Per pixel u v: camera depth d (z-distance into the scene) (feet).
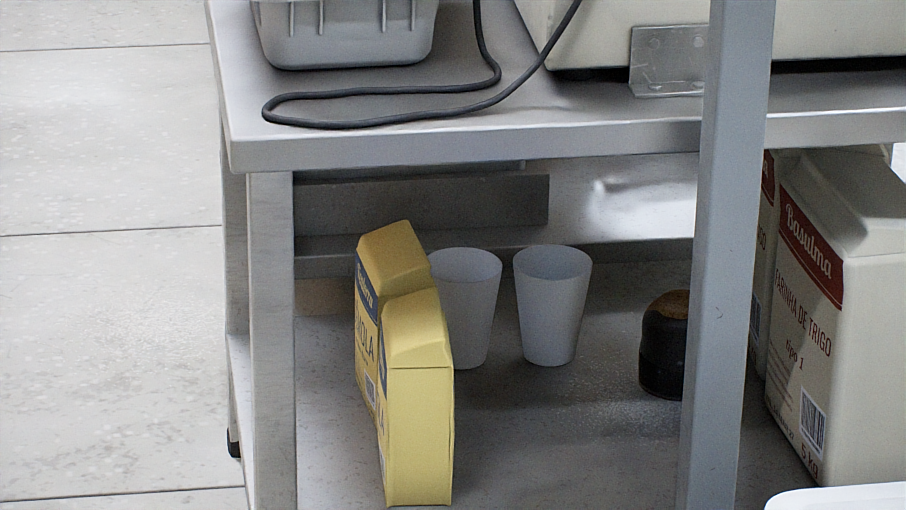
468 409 8.241
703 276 6.828
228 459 8.918
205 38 12.648
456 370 8.480
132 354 9.615
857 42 7.138
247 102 6.949
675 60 7.065
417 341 7.431
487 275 8.510
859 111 6.968
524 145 6.860
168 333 9.775
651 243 9.073
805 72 7.214
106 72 12.215
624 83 7.117
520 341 8.676
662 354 8.246
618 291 10.162
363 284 8.044
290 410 7.191
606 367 8.515
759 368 8.411
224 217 8.478
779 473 7.902
